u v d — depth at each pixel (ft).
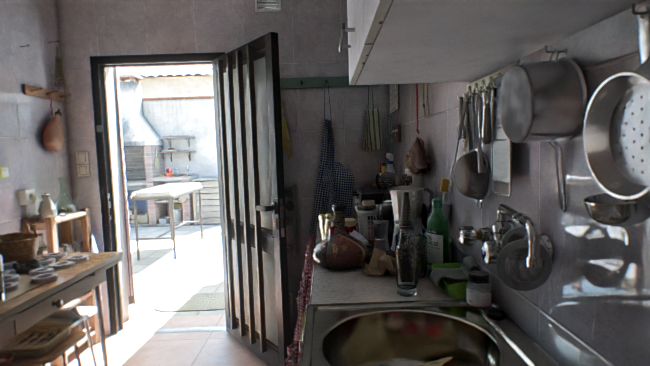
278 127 7.478
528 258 2.387
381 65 3.177
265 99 7.780
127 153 25.834
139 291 13.130
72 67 9.556
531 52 2.885
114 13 9.475
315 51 9.586
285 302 7.720
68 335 6.533
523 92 2.398
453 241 4.920
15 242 6.784
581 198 2.406
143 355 8.957
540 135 2.428
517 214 2.638
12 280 5.842
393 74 3.596
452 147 4.838
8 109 7.903
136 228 16.834
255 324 8.815
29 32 8.537
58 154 9.332
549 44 2.662
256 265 8.166
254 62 8.018
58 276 6.114
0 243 6.742
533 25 2.213
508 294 3.441
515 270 2.563
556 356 2.732
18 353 5.830
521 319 3.219
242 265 9.121
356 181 9.824
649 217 1.804
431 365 3.224
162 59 9.580
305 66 9.610
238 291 8.941
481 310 3.604
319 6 9.511
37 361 5.734
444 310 3.678
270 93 7.465
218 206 24.562
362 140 9.753
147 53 9.550
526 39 2.512
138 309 11.614
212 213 24.590
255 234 8.103
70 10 9.460
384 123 9.728
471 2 1.819
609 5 1.921
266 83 7.573
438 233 4.504
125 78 25.176
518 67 2.437
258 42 7.679
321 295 4.113
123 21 9.491
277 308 7.834
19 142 8.158
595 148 1.611
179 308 11.517
